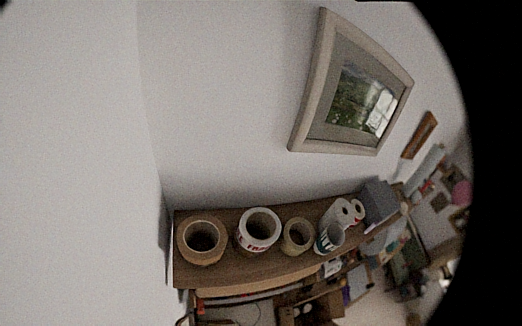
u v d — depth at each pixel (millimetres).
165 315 287
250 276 380
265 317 752
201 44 209
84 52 82
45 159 66
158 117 301
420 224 976
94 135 129
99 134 139
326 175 459
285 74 246
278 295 886
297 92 271
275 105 294
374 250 561
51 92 61
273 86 265
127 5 116
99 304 90
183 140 344
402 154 399
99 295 96
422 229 908
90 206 120
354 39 139
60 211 78
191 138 342
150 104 280
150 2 139
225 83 262
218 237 379
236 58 229
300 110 289
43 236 56
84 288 80
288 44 201
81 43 73
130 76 198
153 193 355
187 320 529
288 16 159
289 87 264
